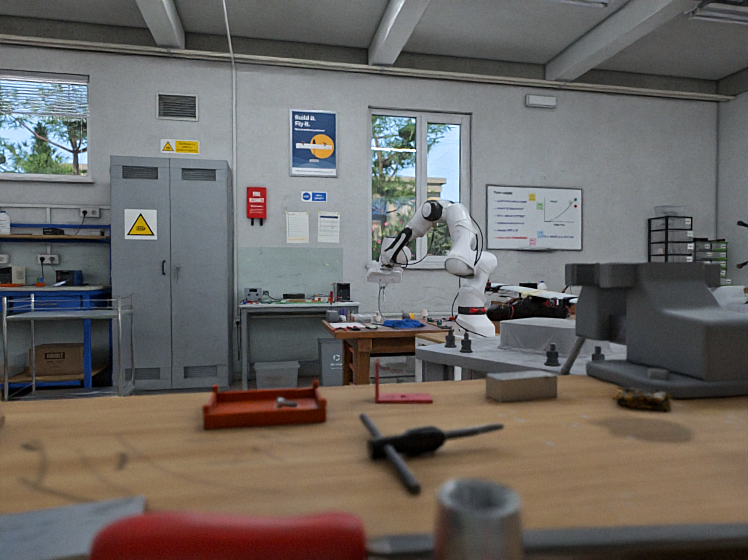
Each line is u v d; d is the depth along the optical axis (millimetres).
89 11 4281
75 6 4201
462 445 338
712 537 199
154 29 4116
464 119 5281
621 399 433
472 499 167
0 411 421
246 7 4218
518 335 1080
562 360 967
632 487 272
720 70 5546
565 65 5014
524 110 5360
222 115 4736
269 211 4843
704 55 5161
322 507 249
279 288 4878
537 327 1044
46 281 4463
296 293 4834
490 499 165
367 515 241
